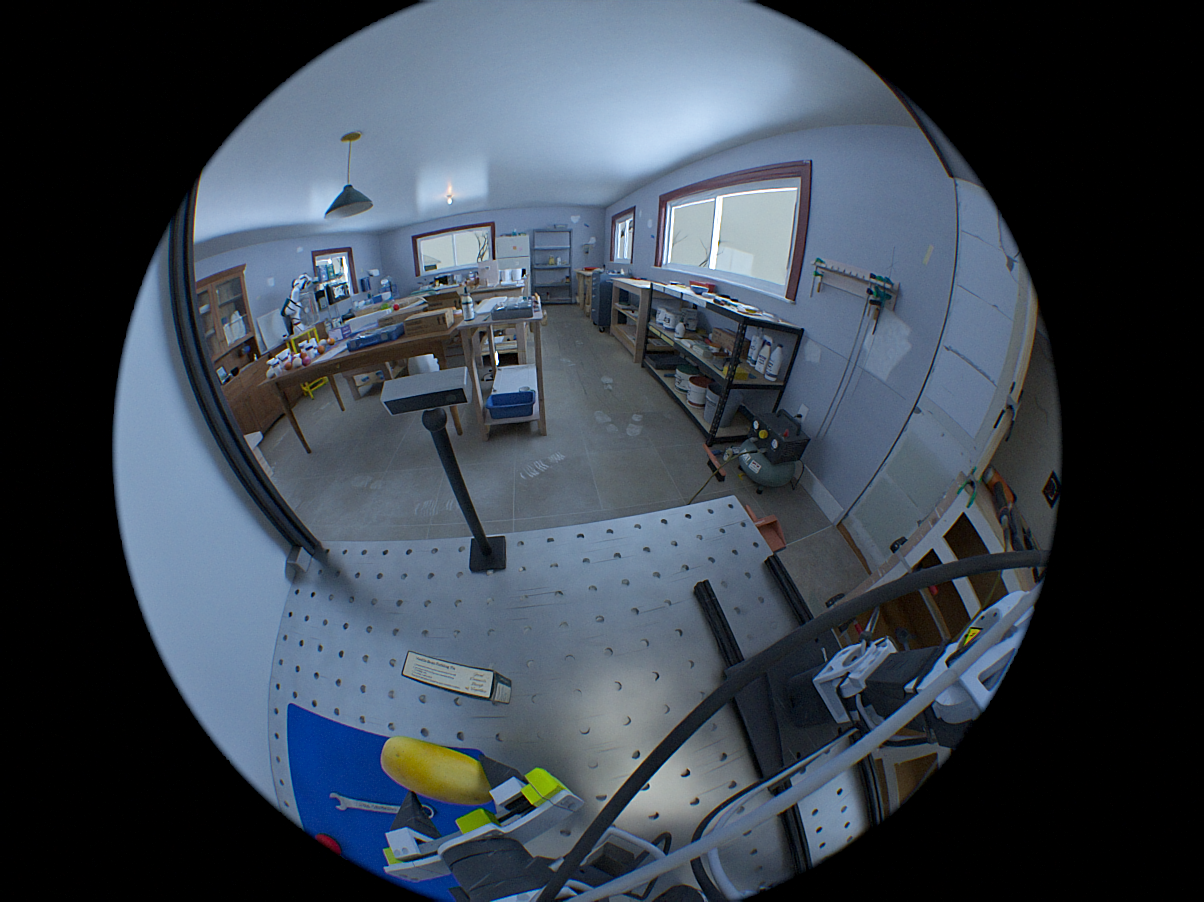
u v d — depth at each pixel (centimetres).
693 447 184.3
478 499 143.3
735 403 172.7
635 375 276.4
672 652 31.0
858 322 95.6
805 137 63.4
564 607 36.6
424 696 24.2
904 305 63.5
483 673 21.9
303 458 160.2
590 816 12.8
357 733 15.4
